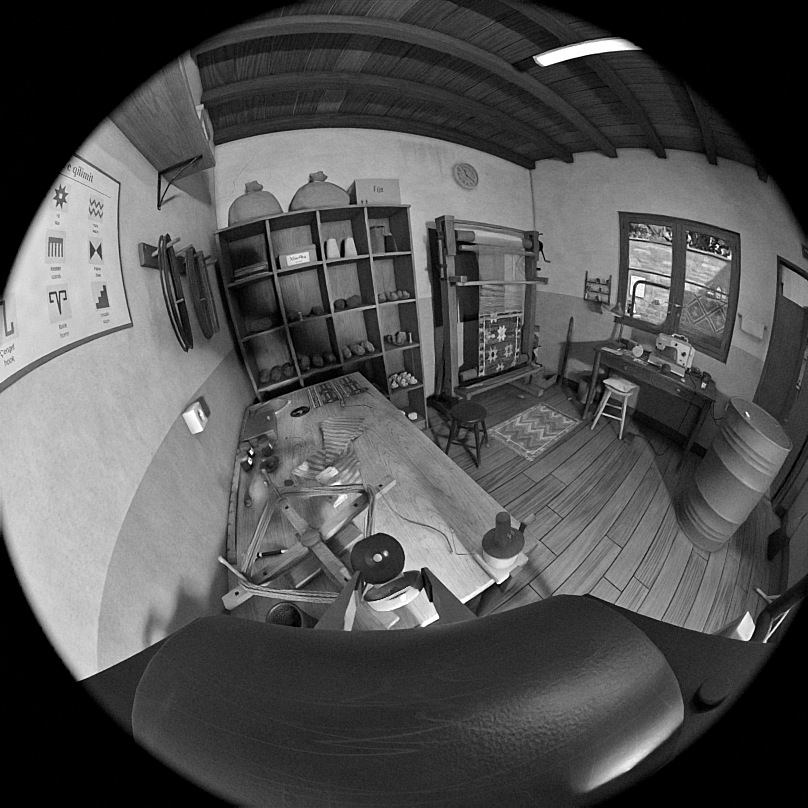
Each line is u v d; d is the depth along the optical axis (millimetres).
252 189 980
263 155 948
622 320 1850
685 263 1090
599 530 1208
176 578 266
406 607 417
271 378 1637
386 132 1221
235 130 663
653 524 1104
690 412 1481
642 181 981
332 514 641
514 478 1712
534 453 1902
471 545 531
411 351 2119
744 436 552
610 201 1398
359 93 725
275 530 591
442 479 726
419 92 716
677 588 687
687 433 1544
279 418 1144
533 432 2139
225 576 439
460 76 575
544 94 552
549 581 1029
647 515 1177
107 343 223
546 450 1918
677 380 1241
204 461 594
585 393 2414
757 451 453
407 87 669
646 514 1186
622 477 1513
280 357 1758
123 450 249
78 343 138
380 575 143
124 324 277
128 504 223
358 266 1698
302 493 574
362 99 802
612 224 1527
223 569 448
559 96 559
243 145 816
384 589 138
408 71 536
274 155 989
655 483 1371
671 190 789
